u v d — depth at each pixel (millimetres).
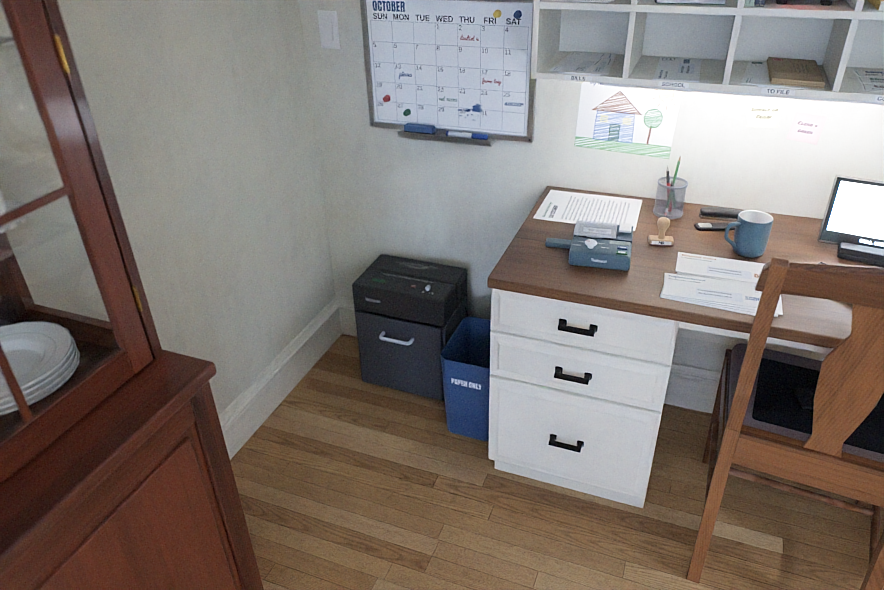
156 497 1191
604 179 2067
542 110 2032
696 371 2275
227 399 2157
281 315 2372
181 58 1720
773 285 1284
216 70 1848
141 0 1571
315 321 2592
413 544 1899
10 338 1238
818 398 1406
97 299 1601
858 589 1743
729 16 1717
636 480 1836
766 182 1896
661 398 1677
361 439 2263
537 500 2021
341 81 2235
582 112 1989
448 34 2010
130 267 1173
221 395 2124
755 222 1728
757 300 1526
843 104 1732
